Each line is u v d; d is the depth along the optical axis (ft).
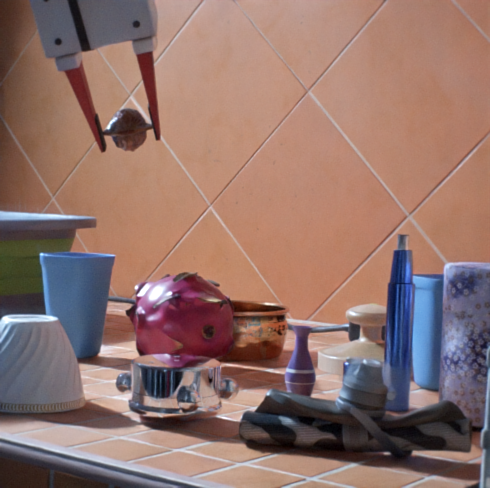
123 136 3.377
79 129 5.744
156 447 2.533
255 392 3.266
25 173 5.984
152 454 2.468
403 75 4.657
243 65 5.133
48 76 5.869
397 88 4.675
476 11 4.457
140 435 2.650
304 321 4.962
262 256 5.094
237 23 5.148
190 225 5.333
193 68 5.303
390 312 3.036
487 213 4.451
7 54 6.053
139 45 3.260
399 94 4.670
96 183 5.682
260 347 3.830
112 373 3.492
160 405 2.734
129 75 5.539
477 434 2.780
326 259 4.896
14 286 4.457
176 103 5.367
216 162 5.235
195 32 5.292
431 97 4.584
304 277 4.964
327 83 4.874
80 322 3.693
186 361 2.824
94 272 3.690
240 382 3.416
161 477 2.287
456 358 2.841
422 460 2.493
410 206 4.651
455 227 4.534
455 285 2.844
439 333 3.330
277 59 5.024
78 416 2.834
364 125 4.771
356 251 4.807
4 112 6.072
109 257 3.749
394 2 4.673
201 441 2.612
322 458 2.488
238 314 3.784
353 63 4.796
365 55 4.761
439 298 3.314
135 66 5.515
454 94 4.523
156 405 2.737
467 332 2.817
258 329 3.818
